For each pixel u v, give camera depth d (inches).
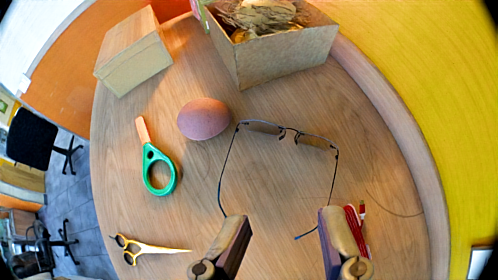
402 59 5.90
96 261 30.50
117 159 9.23
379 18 5.85
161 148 9.34
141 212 7.83
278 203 7.78
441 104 4.13
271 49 7.93
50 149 30.76
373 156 8.19
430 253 4.05
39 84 11.19
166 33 14.56
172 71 11.82
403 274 4.29
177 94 10.82
